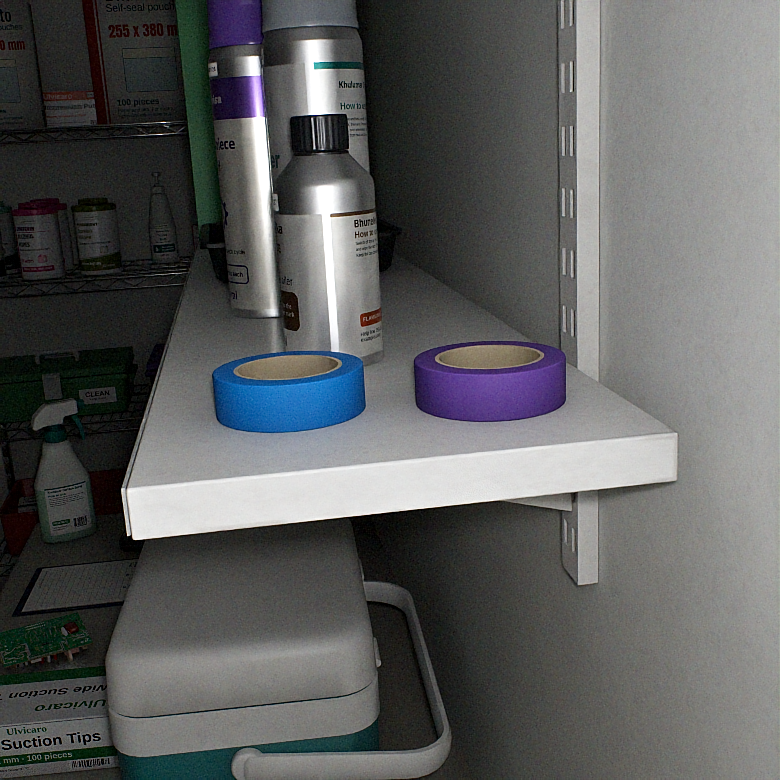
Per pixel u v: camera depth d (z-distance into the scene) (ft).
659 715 1.604
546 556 2.165
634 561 1.651
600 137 1.628
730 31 1.185
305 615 2.714
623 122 1.529
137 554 5.219
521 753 2.557
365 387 1.657
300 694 2.590
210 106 3.913
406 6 3.169
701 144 1.284
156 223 8.348
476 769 3.177
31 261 7.734
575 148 1.634
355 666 2.607
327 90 1.955
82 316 8.996
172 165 8.795
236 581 2.950
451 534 3.233
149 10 7.723
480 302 2.550
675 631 1.510
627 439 1.318
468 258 2.638
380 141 3.962
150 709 2.554
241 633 2.634
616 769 1.836
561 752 2.189
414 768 2.638
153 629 2.682
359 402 1.490
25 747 3.369
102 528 5.607
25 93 7.728
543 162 1.935
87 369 8.031
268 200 2.292
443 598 3.491
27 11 7.591
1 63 7.645
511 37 2.070
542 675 2.287
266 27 1.970
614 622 1.774
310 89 1.950
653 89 1.412
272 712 2.592
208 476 1.253
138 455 1.355
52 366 8.182
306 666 2.576
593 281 1.690
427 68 2.936
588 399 1.511
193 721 2.573
